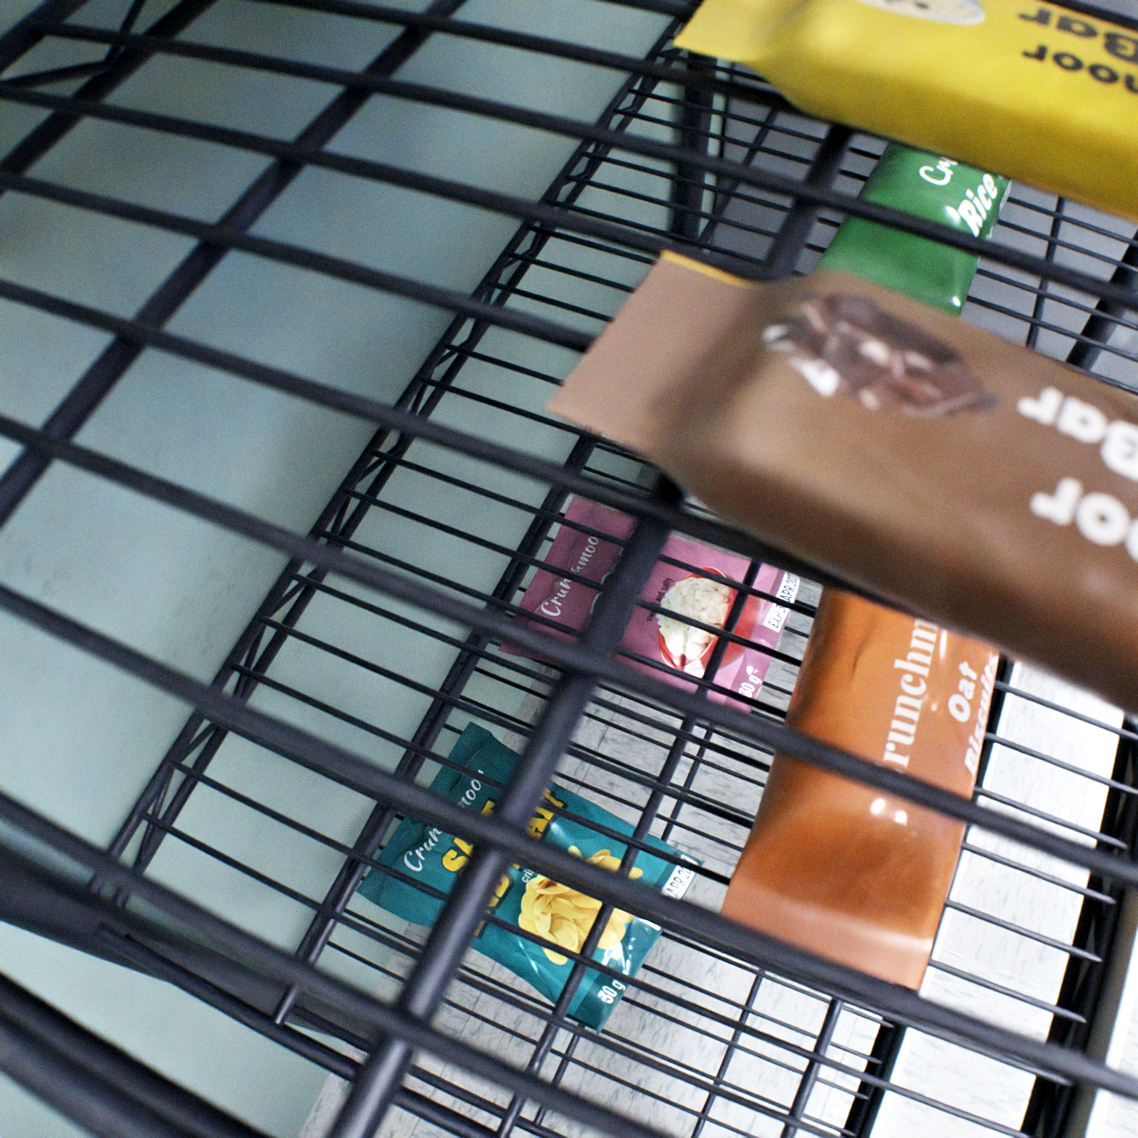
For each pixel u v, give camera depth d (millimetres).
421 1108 302
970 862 880
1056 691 957
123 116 166
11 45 184
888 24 139
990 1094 781
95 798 353
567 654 113
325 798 575
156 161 265
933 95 139
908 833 276
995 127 139
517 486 702
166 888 102
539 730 112
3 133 212
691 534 122
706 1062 808
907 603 107
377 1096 94
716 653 379
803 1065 803
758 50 149
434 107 396
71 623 116
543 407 690
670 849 561
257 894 530
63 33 184
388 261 413
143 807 353
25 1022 115
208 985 324
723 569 649
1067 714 360
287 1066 689
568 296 650
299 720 503
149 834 364
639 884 100
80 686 323
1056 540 95
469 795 587
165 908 100
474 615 115
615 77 573
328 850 611
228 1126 110
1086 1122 281
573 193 535
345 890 340
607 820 574
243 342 340
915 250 414
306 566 450
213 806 446
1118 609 92
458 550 636
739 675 607
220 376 335
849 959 292
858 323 108
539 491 758
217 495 361
